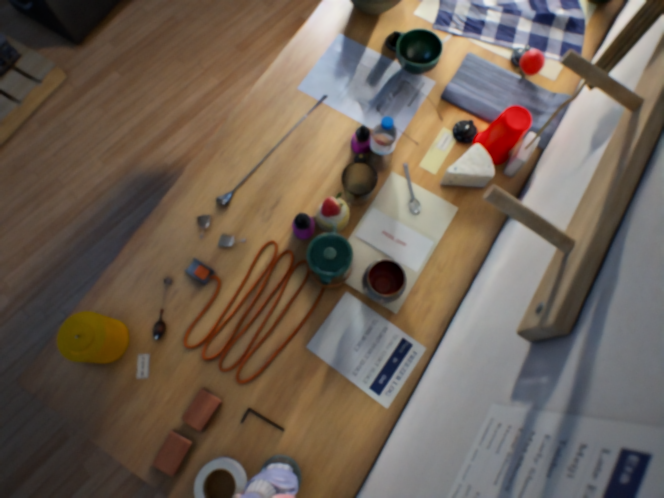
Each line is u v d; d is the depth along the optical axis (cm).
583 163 65.5
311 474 84.6
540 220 43.3
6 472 166.0
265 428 87.2
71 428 170.7
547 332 39.8
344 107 109.8
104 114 214.3
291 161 105.3
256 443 86.3
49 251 192.9
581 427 28.4
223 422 87.5
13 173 204.7
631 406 25.4
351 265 89.1
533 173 102.3
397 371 90.3
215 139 107.2
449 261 97.5
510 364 47.3
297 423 87.4
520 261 68.0
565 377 34.5
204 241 99.2
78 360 81.6
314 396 89.0
